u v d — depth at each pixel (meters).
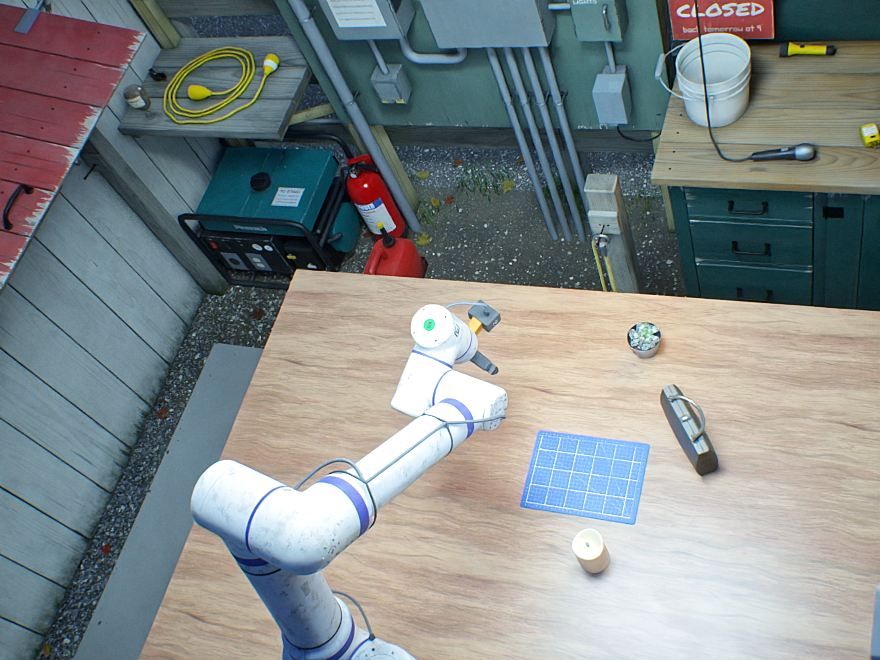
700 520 2.423
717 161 2.924
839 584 2.254
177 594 2.745
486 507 2.607
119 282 3.988
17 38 2.732
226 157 4.261
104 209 3.872
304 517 1.730
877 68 2.927
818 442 2.436
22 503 3.640
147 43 3.998
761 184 2.849
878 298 3.208
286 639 2.168
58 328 3.715
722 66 3.020
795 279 3.279
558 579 2.451
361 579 2.606
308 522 1.726
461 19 3.065
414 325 2.226
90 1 3.698
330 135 4.058
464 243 4.226
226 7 3.776
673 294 3.795
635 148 3.803
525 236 4.149
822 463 2.407
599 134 3.793
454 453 2.718
